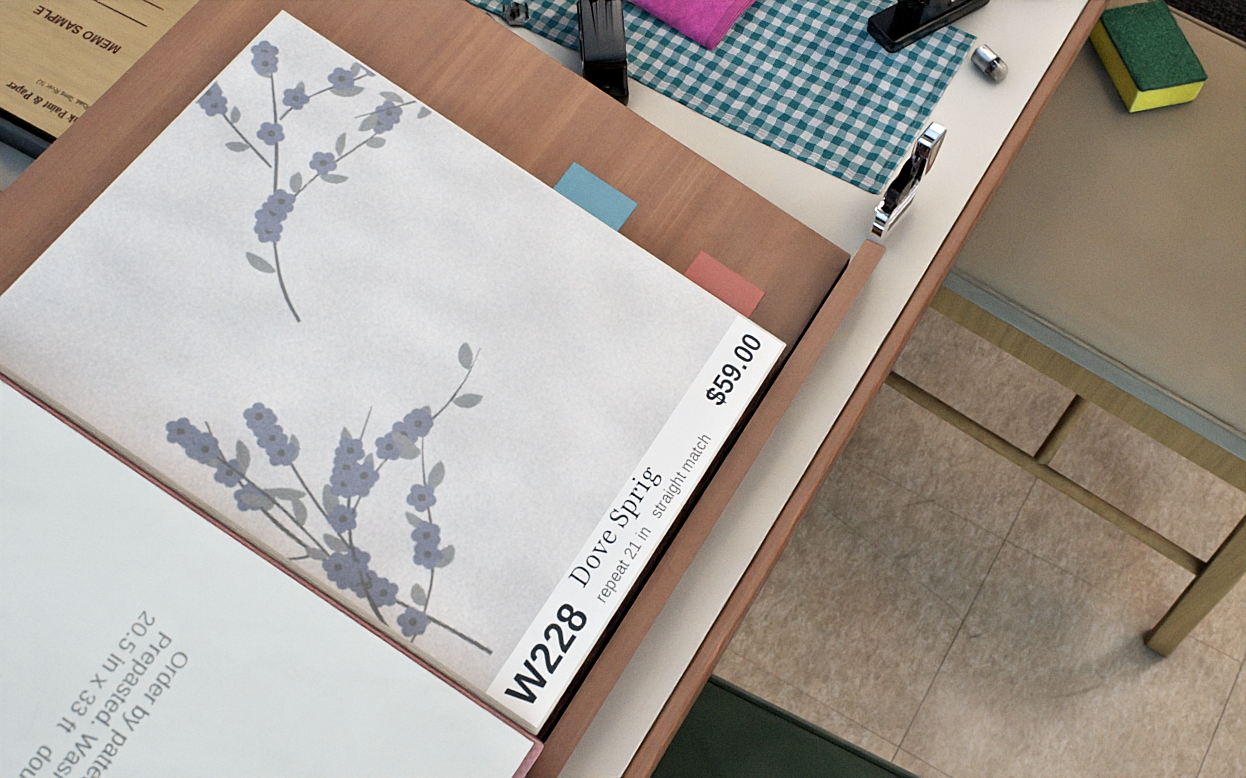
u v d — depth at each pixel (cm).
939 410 147.2
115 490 68.8
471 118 87.3
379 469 73.5
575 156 87.9
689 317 80.7
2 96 95.2
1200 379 117.3
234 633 67.9
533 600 72.7
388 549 72.1
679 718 76.0
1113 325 119.8
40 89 95.5
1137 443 167.7
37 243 78.5
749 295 82.7
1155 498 164.1
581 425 76.8
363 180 79.6
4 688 66.2
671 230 87.4
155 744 66.4
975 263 123.6
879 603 158.1
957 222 92.1
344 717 67.6
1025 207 125.8
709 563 80.3
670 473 76.9
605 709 76.2
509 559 73.2
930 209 92.7
